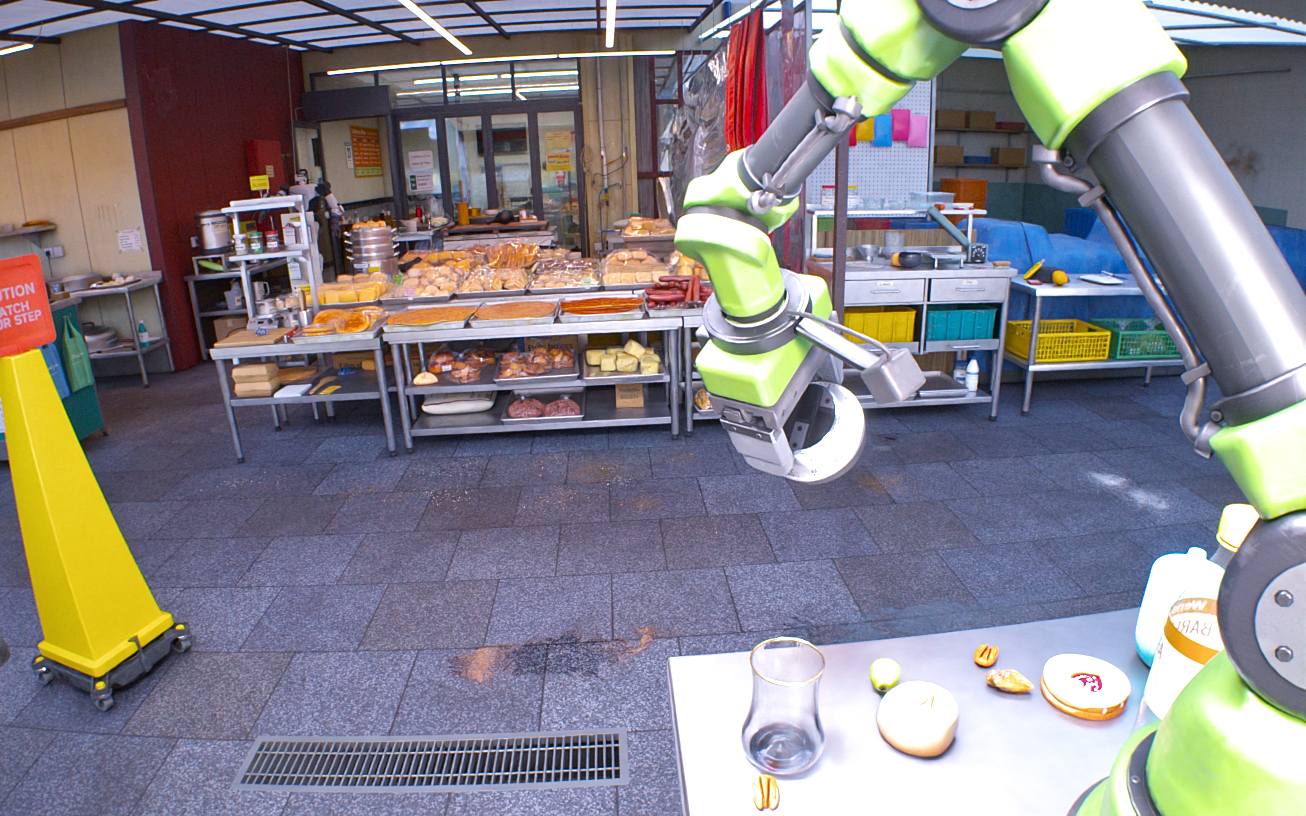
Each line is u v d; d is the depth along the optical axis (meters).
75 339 3.854
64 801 1.530
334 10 5.349
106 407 4.770
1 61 4.725
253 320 3.829
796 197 0.394
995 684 0.564
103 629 1.889
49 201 5.127
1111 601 2.260
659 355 4.099
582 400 4.083
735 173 0.379
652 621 2.315
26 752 1.672
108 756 1.697
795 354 0.464
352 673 2.082
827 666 0.609
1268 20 3.894
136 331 5.080
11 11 3.709
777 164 0.361
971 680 0.579
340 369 3.978
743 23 4.505
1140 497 2.960
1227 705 0.221
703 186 0.401
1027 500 3.000
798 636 2.208
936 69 0.300
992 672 0.567
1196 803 0.225
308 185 7.046
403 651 2.186
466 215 7.944
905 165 5.028
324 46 7.949
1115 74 0.216
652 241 5.253
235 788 1.633
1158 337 3.933
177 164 5.535
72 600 1.816
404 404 3.677
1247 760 0.206
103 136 5.012
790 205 0.388
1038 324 3.815
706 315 0.483
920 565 2.561
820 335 0.433
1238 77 5.330
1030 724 0.523
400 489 3.338
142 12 4.335
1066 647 0.608
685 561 2.663
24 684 1.944
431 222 8.294
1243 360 0.211
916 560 2.595
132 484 3.451
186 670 2.068
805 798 0.475
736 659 0.625
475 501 3.198
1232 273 0.209
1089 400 4.210
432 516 3.067
